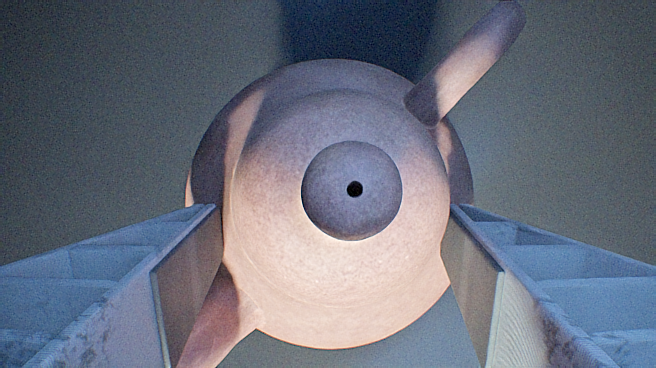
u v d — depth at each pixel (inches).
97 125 8.09
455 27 9.65
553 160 8.27
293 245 2.76
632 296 2.29
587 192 8.01
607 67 9.42
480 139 8.39
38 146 7.84
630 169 8.29
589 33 9.85
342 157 2.33
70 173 7.63
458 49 3.74
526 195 7.92
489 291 2.69
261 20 9.44
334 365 6.51
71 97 8.34
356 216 2.30
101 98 8.36
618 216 7.83
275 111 3.17
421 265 3.05
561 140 8.49
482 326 2.81
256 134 3.07
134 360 2.30
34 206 7.33
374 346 6.66
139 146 7.94
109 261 2.79
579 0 10.34
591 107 8.89
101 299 2.08
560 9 10.14
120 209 7.39
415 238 2.84
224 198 3.99
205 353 3.48
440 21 9.70
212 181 4.14
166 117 8.24
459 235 3.39
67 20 9.22
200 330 3.60
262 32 9.28
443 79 3.81
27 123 8.04
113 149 7.89
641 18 10.23
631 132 8.68
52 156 7.76
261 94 4.26
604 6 10.32
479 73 3.77
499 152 8.28
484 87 8.95
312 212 2.36
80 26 9.16
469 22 9.75
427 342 6.72
